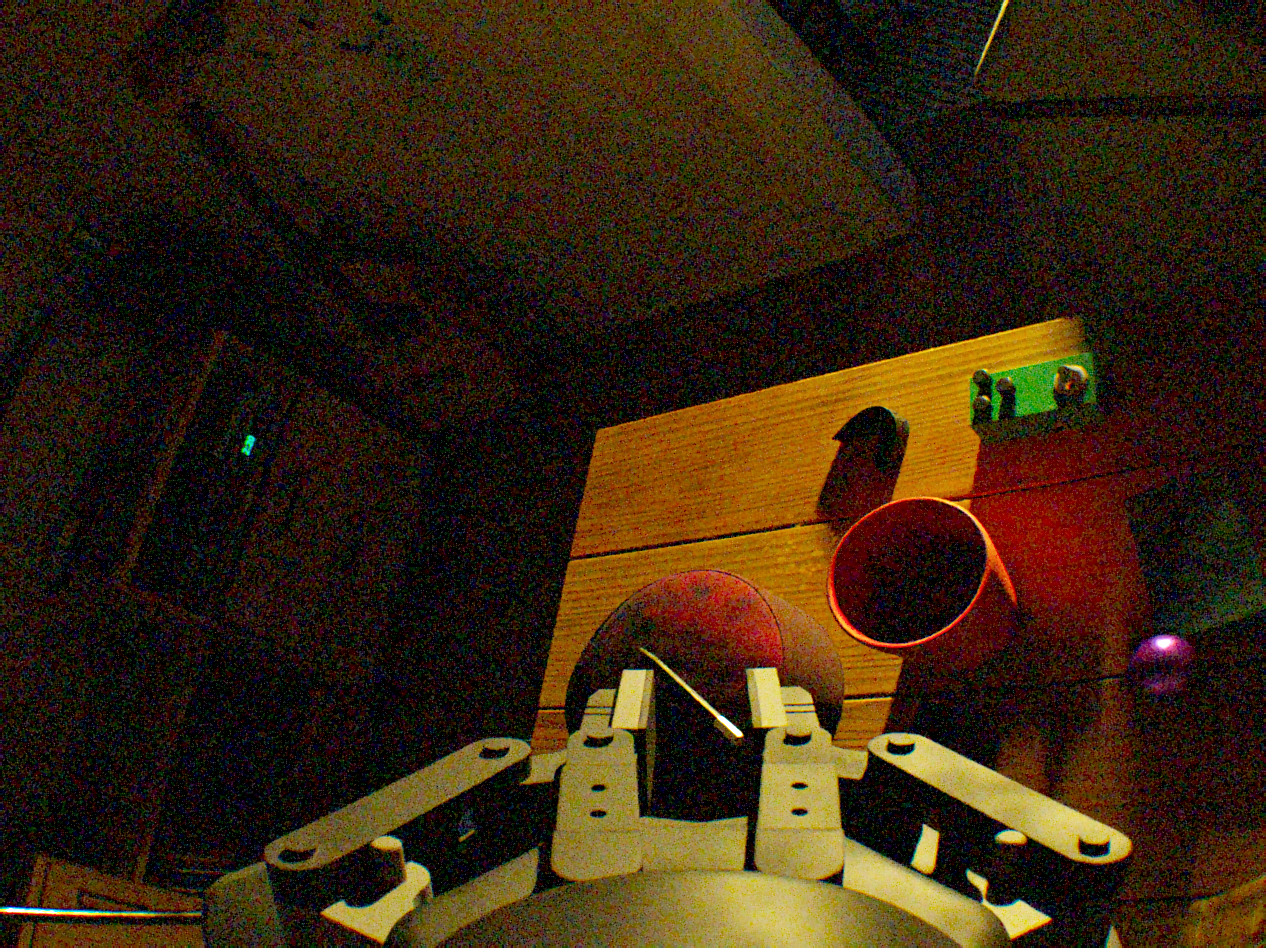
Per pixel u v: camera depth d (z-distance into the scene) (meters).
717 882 0.092
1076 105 0.962
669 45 1.599
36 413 2.077
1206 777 0.496
